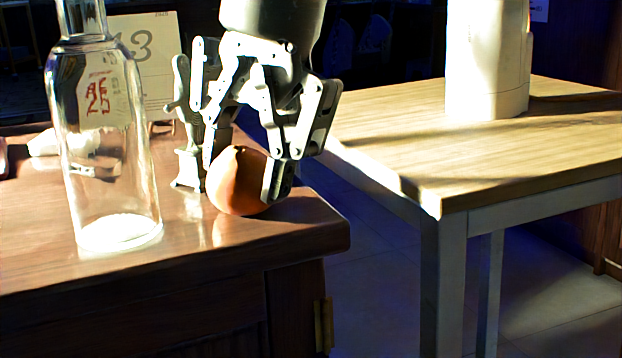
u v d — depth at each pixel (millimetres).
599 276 1854
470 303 1754
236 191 442
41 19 6622
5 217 490
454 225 494
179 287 408
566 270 1900
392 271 1959
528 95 718
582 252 1940
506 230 2196
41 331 406
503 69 674
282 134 423
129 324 428
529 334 1596
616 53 1652
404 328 1655
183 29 4416
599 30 1697
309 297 479
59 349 414
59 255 417
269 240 425
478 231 508
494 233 1058
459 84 699
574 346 1537
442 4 2458
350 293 1845
